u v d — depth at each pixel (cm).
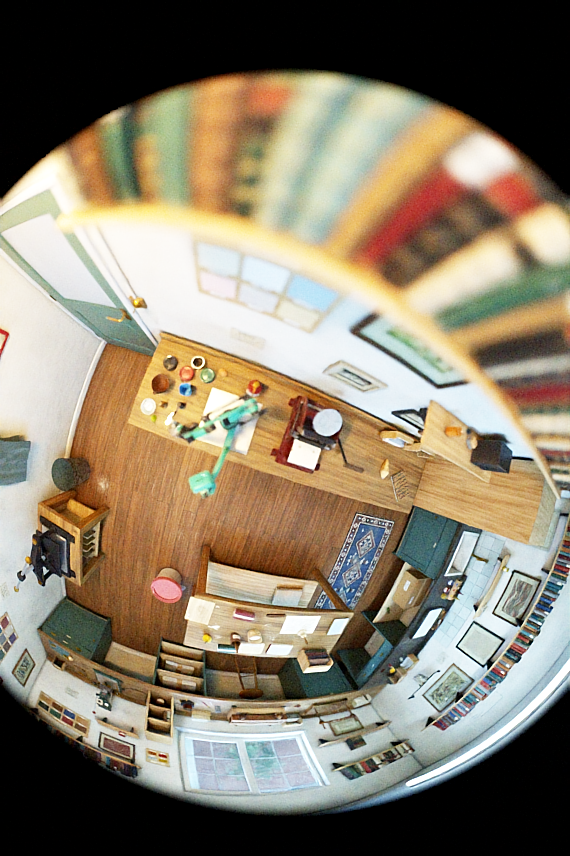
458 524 198.4
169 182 11.3
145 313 97.9
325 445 140.7
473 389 68.4
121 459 192.9
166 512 206.1
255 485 227.6
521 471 95.5
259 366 139.3
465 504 132.1
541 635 62.3
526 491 88.1
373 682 183.5
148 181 10.9
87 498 182.3
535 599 97.4
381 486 166.6
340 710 173.1
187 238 42.6
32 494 117.8
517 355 20.2
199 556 215.1
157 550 203.6
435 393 87.0
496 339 21.4
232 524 223.1
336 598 188.6
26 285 50.8
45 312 81.8
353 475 159.9
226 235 19.1
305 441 131.4
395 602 249.5
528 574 122.1
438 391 84.1
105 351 182.1
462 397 78.2
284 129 5.6
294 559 241.0
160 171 9.3
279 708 148.2
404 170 7.0
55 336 104.6
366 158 7.3
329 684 194.6
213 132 5.3
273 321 80.8
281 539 236.3
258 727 129.4
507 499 100.4
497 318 17.8
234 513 223.3
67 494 162.0
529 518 80.2
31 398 100.4
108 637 168.2
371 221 14.2
